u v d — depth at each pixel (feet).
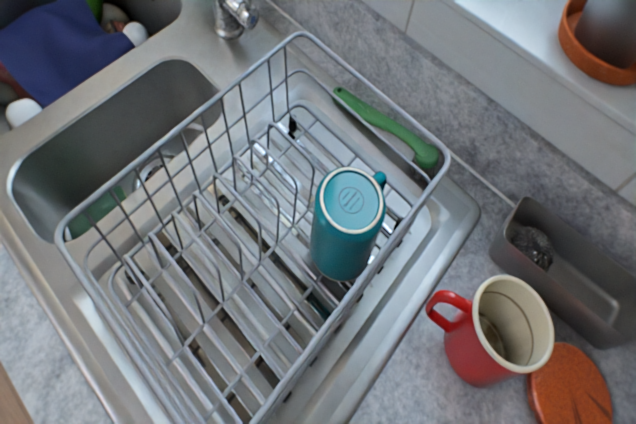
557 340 1.530
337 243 1.282
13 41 2.390
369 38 1.888
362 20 1.860
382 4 1.776
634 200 1.425
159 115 2.213
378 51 1.891
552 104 1.457
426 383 1.429
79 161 1.961
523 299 1.322
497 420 1.390
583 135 1.435
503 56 1.496
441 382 1.434
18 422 3.924
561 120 1.464
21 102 2.112
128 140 2.131
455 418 1.384
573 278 1.642
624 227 1.466
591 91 1.341
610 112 1.322
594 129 1.396
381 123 1.820
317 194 1.316
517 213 1.703
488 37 1.499
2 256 1.534
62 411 1.315
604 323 1.403
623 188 1.432
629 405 1.440
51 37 2.396
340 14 1.943
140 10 2.763
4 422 3.917
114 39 2.323
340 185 1.333
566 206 1.596
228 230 1.290
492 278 1.287
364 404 1.385
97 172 2.076
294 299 1.460
